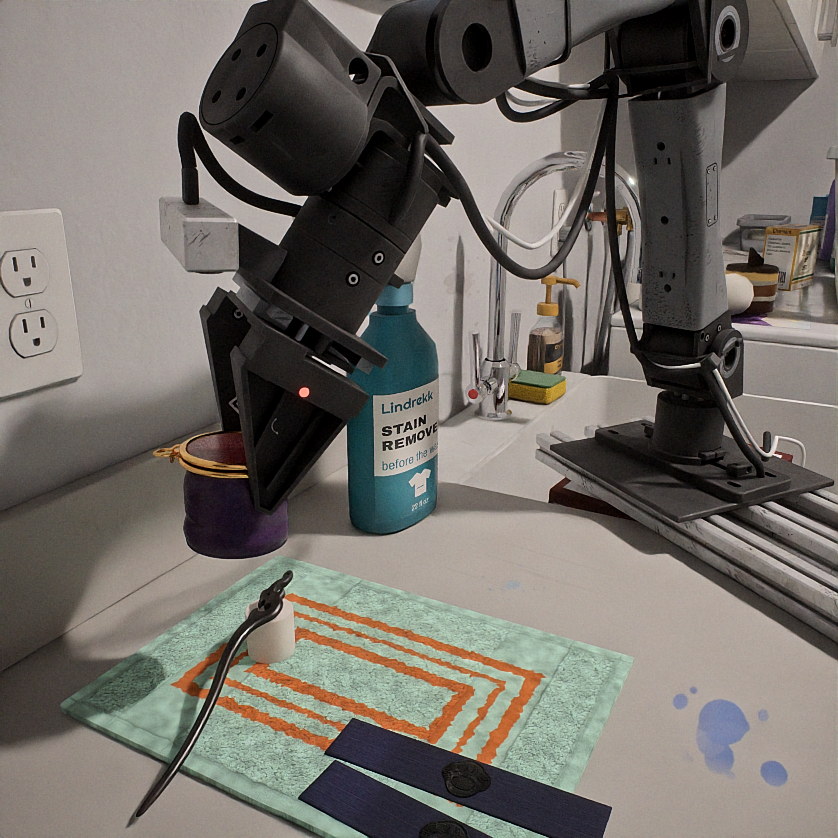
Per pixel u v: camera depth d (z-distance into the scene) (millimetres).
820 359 1172
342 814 387
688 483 708
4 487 504
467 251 1076
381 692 478
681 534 664
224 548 431
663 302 673
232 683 486
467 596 592
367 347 404
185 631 540
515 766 420
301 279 404
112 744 441
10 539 492
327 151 368
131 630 548
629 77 598
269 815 394
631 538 684
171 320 610
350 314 417
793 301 1433
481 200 1091
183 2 572
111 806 399
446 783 406
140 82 549
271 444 416
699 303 652
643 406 1286
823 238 2010
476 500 759
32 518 504
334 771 414
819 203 2137
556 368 1242
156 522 603
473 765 417
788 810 398
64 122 501
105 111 527
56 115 496
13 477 508
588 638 541
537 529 700
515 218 1214
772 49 1685
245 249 397
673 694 484
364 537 684
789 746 441
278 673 495
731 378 698
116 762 428
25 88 474
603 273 1724
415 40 411
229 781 410
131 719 455
